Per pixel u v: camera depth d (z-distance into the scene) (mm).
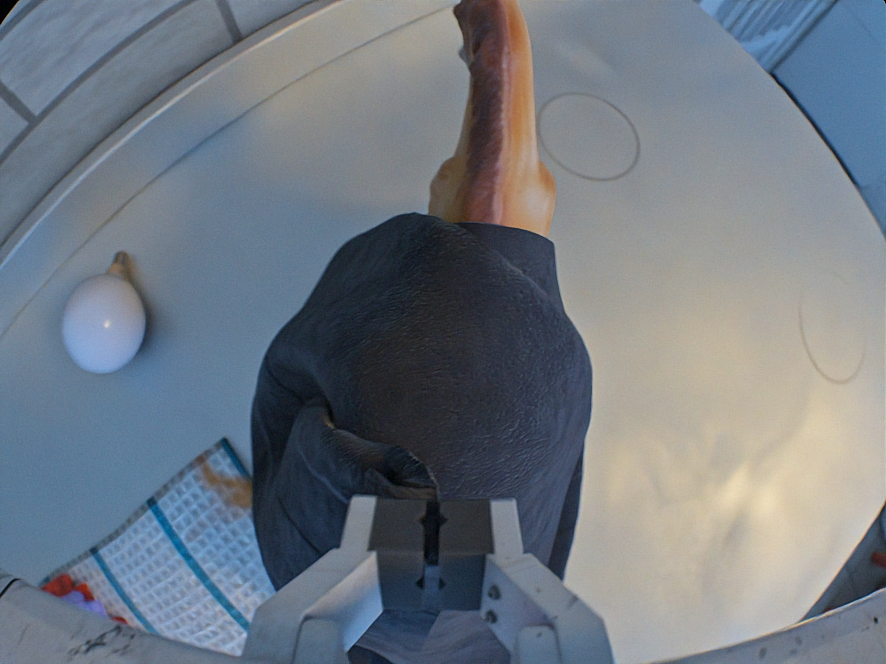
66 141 191
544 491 145
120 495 233
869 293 281
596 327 262
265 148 267
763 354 267
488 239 131
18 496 225
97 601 204
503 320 123
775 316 271
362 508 93
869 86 965
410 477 106
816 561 249
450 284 126
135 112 217
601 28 297
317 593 72
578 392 137
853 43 906
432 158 271
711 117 291
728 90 297
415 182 268
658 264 270
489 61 118
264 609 67
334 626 66
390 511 93
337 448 119
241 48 223
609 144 280
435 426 119
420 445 120
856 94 1040
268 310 253
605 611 240
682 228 275
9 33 104
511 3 120
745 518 251
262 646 61
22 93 139
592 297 264
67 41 138
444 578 86
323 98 274
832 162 297
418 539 86
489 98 121
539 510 151
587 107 283
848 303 278
